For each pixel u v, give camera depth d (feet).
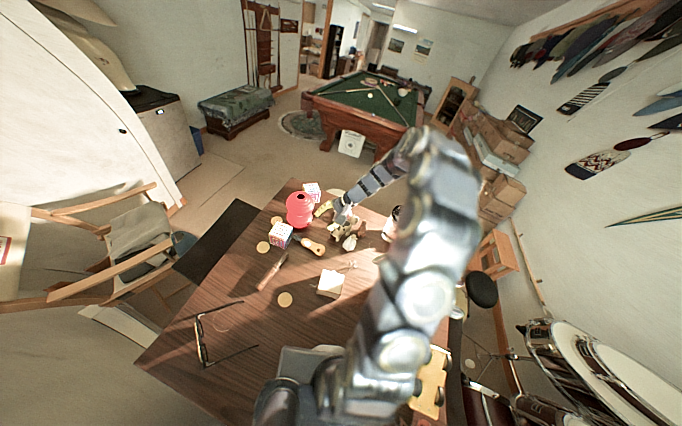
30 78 2.476
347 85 8.498
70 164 2.857
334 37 14.435
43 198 2.820
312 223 2.479
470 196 0.500
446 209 0.478
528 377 3.567
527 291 4.228
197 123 7.593
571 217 3.915
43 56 2.490
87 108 2.790
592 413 2.323
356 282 2.066
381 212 6.847
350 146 8.572
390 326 0.474
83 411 1.623
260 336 1.538
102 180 3.208
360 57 20.827
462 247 0.462
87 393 1.751
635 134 3.726
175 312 3.556
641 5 5.025
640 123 3.765
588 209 3.711
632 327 2.890
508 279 4.970
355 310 1.862
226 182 6.357
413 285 0.451
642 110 3.762
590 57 5.065
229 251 2.002
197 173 6.367
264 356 1.438
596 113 4.406
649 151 3.491
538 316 3.776
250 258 2.006
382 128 6.017
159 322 3.362
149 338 2.766
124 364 2.188
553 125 5.259
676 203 3.065
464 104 11.031
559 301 3.550
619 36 4.661
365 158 8.987
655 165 3.364
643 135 3.647
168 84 5.703
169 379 1.198
